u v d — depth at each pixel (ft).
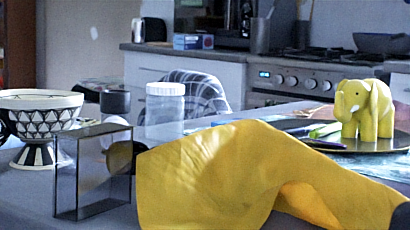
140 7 13.612
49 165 2.824
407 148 3.303
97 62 14.645
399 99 8.104
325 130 3.646
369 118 3.534
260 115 4.376
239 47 11.231
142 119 6.798
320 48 9.979
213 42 10.761
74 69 15.181
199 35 10.410
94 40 14.632
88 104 14.993
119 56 14.170
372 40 9.242
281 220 2.281
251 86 9.602
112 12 14.166
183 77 6.368
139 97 11.069
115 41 14.201
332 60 8.766
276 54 9.839
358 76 8.496
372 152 3.196
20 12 15.485
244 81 9.715
